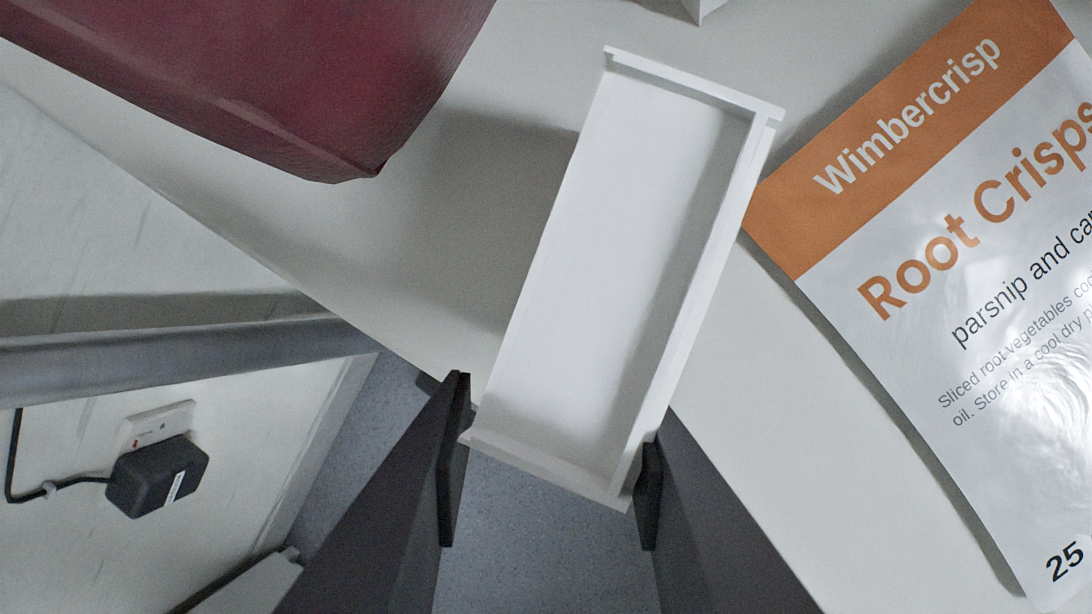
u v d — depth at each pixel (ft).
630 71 0.341
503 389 0.372
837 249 0.599
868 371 0.634
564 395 0.367
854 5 0.618
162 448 1.827
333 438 3.319
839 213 0.596
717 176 0.349
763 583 0.240
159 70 0.363
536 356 0.368
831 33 0.623
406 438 0.339
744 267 0.647
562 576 3.208
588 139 0.358
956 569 0.628
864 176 0.589
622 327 0.360
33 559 1.577
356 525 0.265
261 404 2.452
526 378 0.369
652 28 0.649
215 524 2.591
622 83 0.354
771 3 0.630
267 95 0.437
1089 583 0.606
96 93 0.752
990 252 0.564
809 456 0.646
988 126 0.566
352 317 0.712
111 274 1.405
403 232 0.697
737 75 0.639
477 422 0.375
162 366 1.279
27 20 0.302
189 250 1.626
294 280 0.720
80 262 1.299
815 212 0.603
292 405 2.721
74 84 0.757
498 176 0.679
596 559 3.178
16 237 1.112
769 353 0.647
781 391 0.647
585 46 0.660
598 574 3.180
